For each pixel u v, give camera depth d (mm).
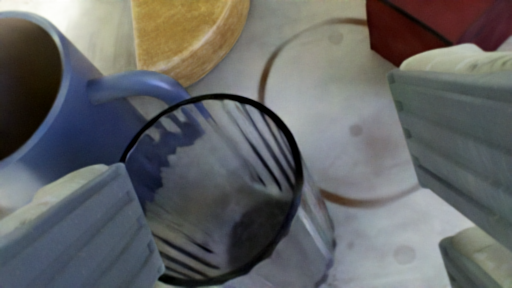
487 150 51
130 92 216
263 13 317
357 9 301
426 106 66
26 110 282
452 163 64
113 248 73
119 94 217
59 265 59
